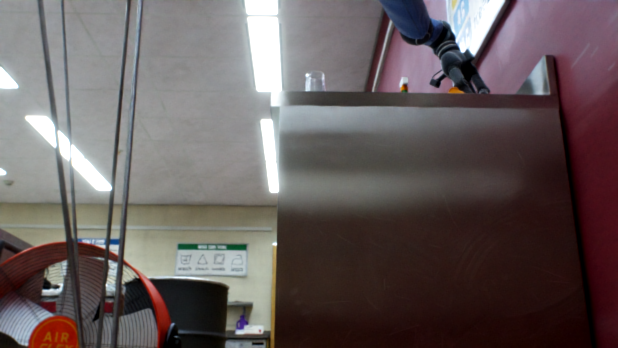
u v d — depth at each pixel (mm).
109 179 7591
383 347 1141
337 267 1189
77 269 965
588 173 1197
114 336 653
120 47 4629
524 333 1154
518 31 1591
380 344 1143
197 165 7085
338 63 4831
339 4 4088
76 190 8029
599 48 1159
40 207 8589
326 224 1216
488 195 1242
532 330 1156
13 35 4483
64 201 641
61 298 2016
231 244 8449
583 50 1224
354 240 1207
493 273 1190
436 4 2556
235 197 8268
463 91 1494
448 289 1178
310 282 1178
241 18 4250
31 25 4356
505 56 1689
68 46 4622
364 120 1291
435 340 1147
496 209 1232
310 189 1240
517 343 1148
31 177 7542
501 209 1232
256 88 5247
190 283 2556
